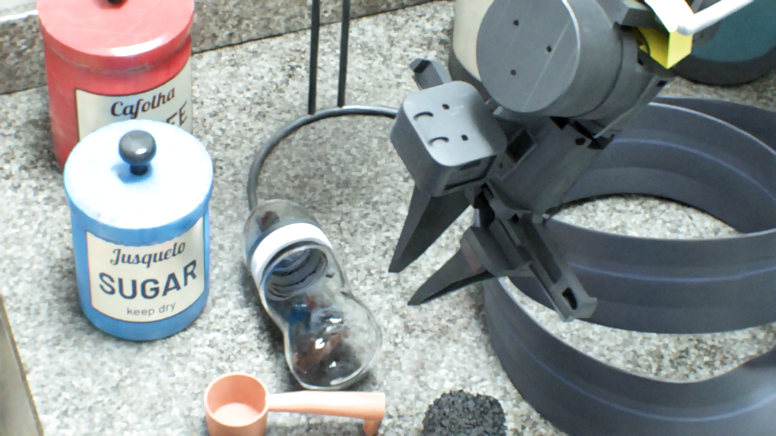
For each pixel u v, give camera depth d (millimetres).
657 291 1134
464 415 1159
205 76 1417
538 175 977
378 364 1232
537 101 897
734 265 1126
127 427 1183
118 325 1223
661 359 1251
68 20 1251
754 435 1174
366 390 1216
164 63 1261
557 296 982
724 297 1135
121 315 1215
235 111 1392
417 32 1469
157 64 1256
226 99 1401
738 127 1327
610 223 1336
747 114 1320
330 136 1380
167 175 1184
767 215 1317
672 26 915
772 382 1190
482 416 1164
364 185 1347
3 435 1357
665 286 1131
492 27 913
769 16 1408
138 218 1157
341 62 1361
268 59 1435
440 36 1467
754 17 1401
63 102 1284
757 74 1448
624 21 907
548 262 991
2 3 1346
